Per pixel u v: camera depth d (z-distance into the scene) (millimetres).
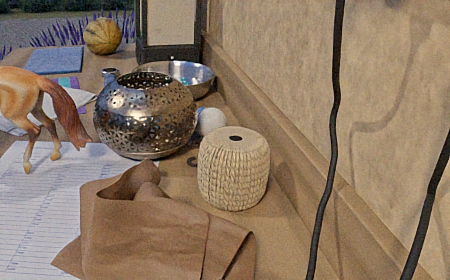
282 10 452
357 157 320
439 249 227
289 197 410
